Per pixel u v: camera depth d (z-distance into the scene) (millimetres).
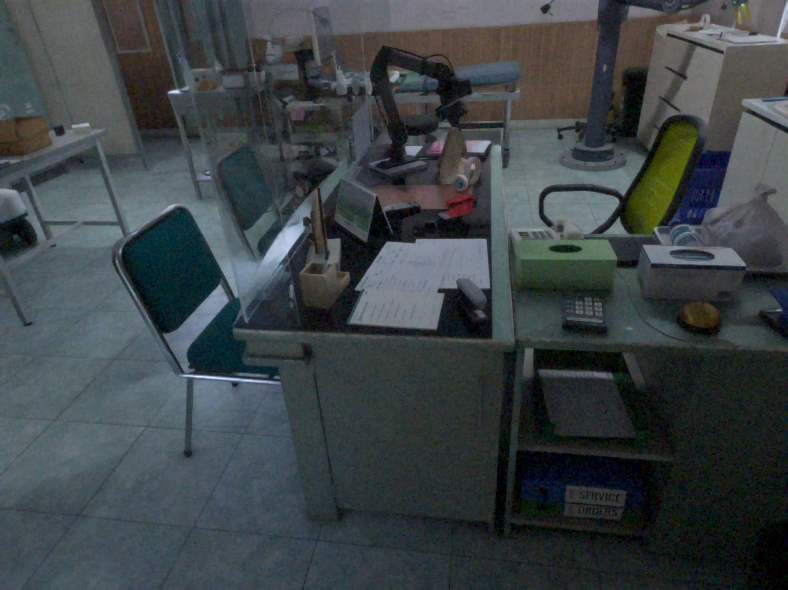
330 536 1606
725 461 1293
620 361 1586
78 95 4868
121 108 4866
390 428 1405
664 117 4164
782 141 2547
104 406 2185
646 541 1507
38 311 2898
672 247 1312
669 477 1347
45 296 3042
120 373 2372
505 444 1578
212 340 1728
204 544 1609
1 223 3470
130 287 1558
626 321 1214
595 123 4362
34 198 3488
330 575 1500
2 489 1843
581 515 1502
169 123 6254
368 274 1430
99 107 4895
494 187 2002
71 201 4478
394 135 2173
